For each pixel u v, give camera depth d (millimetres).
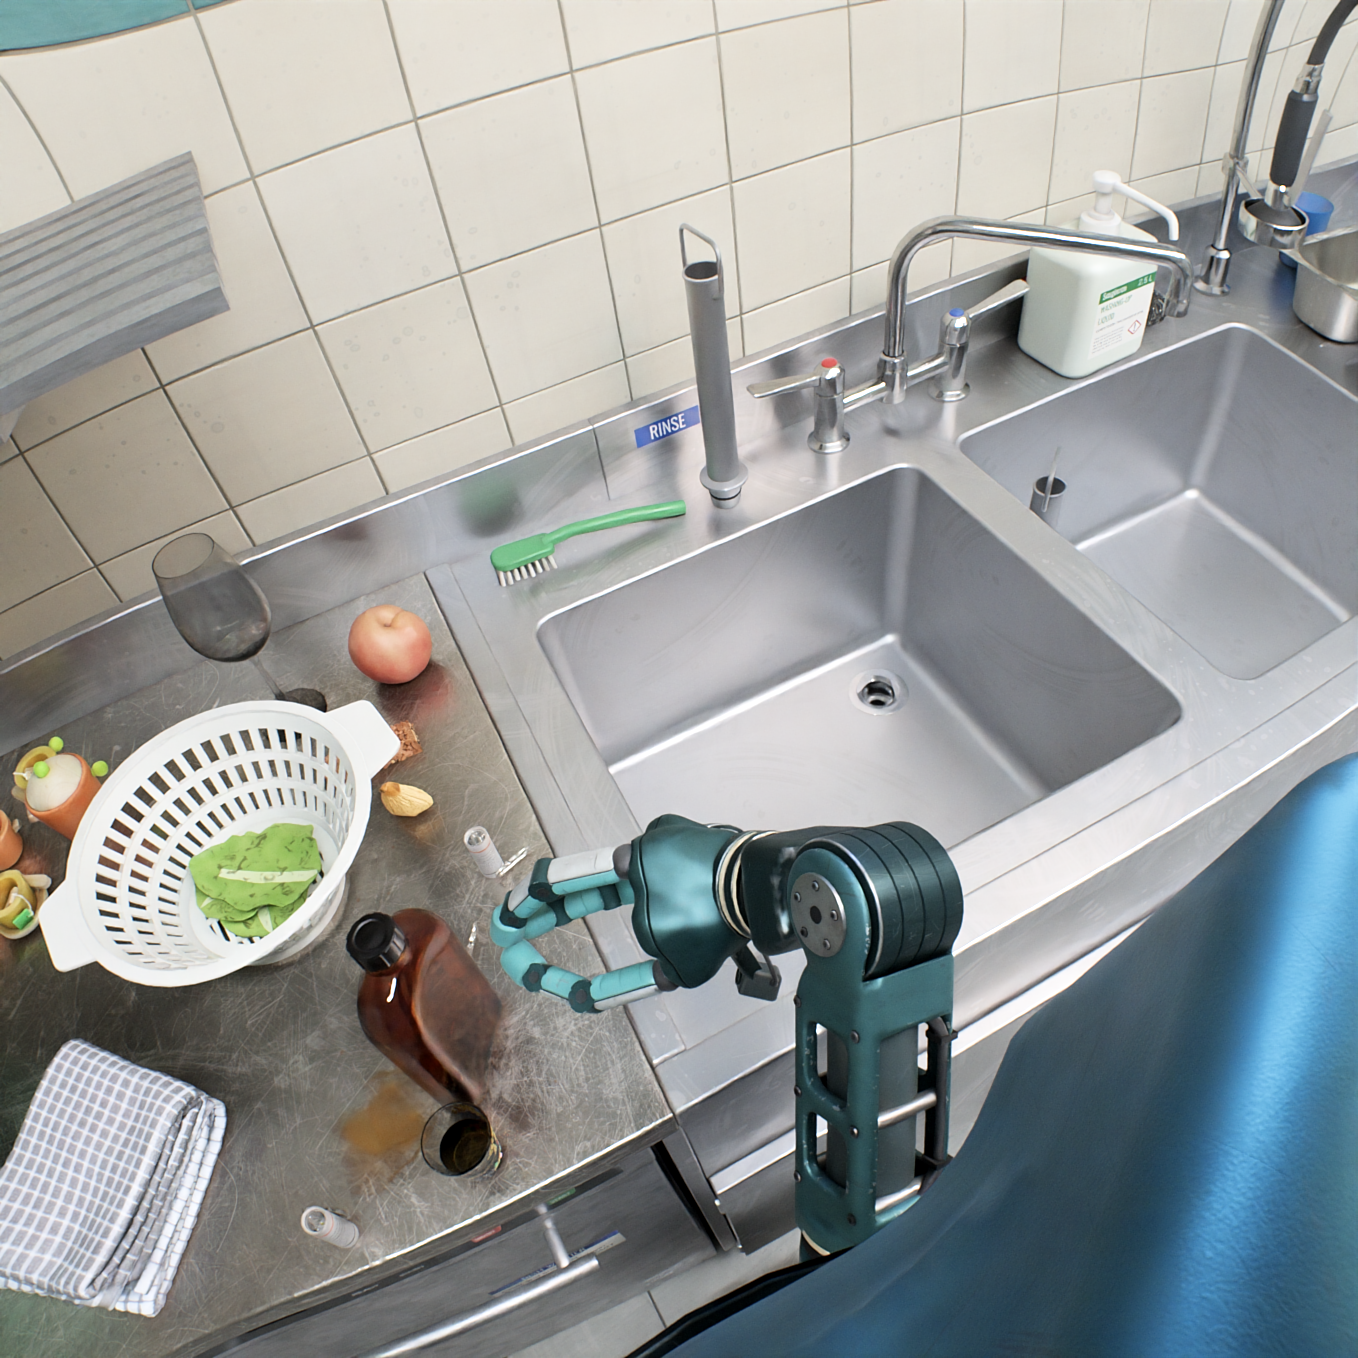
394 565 1079
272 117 743
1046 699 1084
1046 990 1012
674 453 1156
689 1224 1102
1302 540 1320
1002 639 1117
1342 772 80
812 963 439
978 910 764
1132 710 952
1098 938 1020
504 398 1028
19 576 897
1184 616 1326
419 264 893
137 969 681
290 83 731
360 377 940
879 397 1158
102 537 919
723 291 901
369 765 781
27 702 969
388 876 844
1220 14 1087
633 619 1106
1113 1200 69
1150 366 1239
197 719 835
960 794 1184
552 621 1050
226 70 697
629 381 1088
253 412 912
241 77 707
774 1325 99
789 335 1147
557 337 1009
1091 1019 101
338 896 831
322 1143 700
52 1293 589
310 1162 691
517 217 905
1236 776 814
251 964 800
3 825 876
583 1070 718
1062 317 1160
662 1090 706
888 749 1239
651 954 509
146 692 1024
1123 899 957
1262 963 72
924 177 1082
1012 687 1139
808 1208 458
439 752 927
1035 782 1170
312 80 738
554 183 899
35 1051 761
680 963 515
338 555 1037
